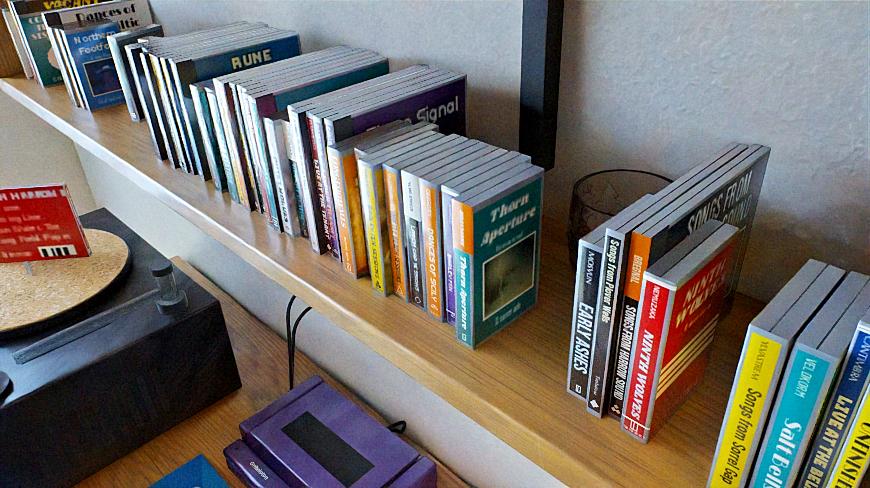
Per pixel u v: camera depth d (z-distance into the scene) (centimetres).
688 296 31.9
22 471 80.9
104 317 90.7
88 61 85.8
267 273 55.5
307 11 73.1
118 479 89.3
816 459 28.6
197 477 88.6
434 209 41.1
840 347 25.9
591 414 37.8
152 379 89.6
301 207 54.7
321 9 71.0
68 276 96.7
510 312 44.7
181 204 64.5
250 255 56.7
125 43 79.6
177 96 64.7
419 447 92.0
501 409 38.5
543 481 76.1
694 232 34.0
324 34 72.5
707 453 35.1
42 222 97.6
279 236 57.2
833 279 29.9
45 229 98.2
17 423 78.3
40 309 89.7
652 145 48.2
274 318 118.0
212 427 96.8
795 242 43.4
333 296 49.0
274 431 86.1
